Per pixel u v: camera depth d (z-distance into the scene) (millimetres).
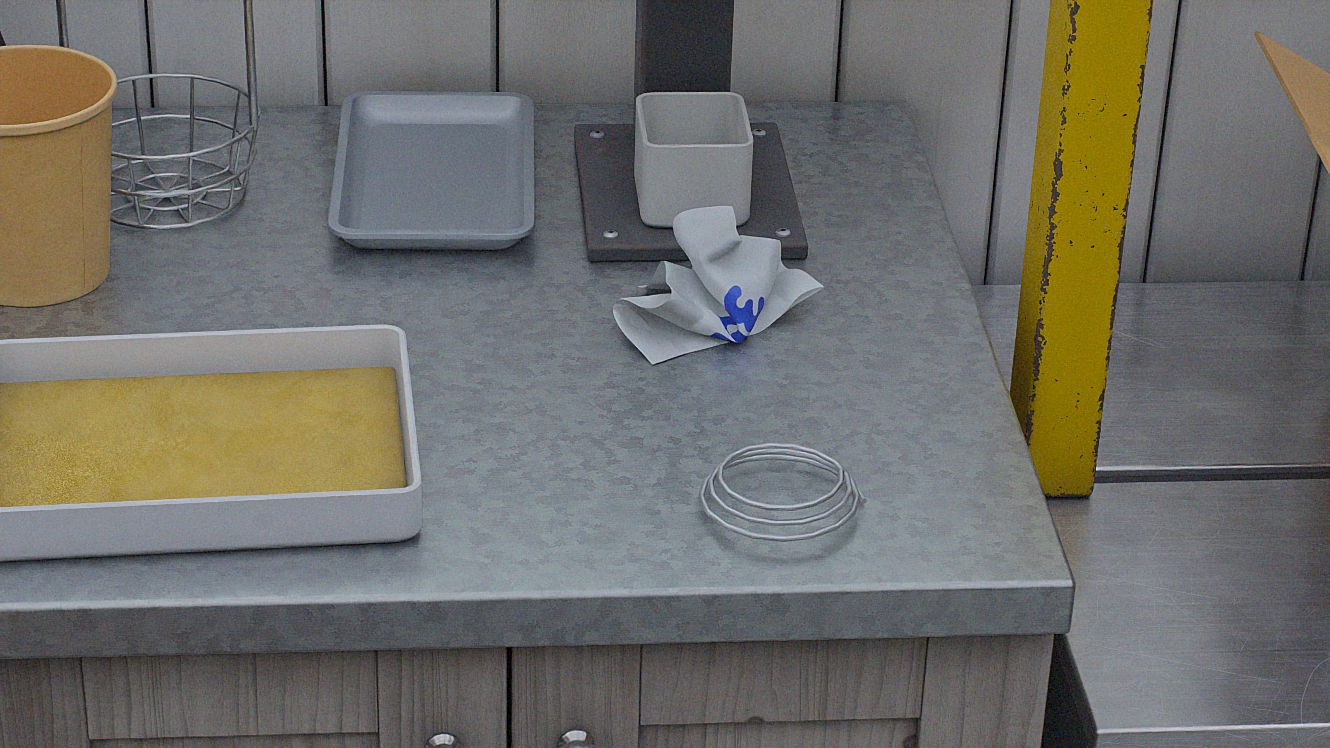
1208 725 1647
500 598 1496
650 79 1881
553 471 1600
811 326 1750
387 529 1525
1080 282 1765
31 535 1498
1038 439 1822
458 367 1695
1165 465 1888
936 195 1907
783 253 1818
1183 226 2108
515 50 1994
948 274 1812
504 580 1507
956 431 1649
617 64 2006
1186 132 2069
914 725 1604
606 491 1584
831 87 2028
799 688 1574
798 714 1583
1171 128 2067
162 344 1650
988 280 2122
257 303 1754
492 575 1511
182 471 1569
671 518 1562
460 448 1618
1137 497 1853
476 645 1510
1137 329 2044
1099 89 1699
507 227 1840
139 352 1651
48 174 1694
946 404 1675
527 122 1939
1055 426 1818
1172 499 1852
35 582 1493
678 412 1658
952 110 2044
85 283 1752
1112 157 1723
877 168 1939
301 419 1619
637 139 1848
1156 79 2045
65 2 1950
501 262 1809
